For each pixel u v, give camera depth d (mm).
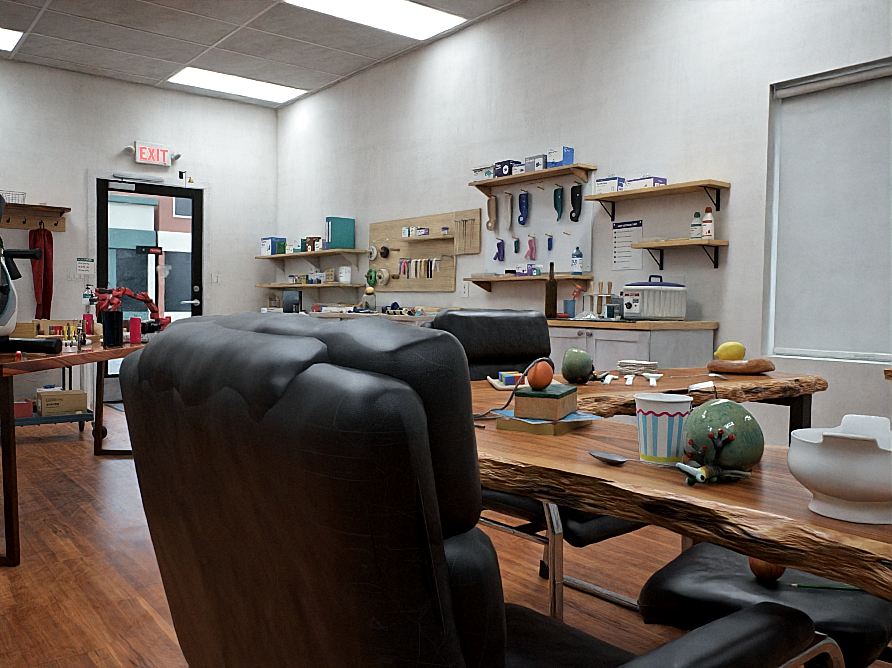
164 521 799
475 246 5542
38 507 3573
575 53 4789
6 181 6598
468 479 574
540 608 2476
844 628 1292
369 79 6678
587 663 992
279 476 558
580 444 1196
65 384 6952
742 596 1395
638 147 4416
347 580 522
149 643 2178
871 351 3502
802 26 3651
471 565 567
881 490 753
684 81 4168
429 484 519
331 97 7205
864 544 716
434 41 5935
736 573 1513
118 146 7149
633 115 4441
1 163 6570
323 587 547
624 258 4500
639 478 965
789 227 3800
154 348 763
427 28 5658
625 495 942
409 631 515
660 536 3279
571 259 4812
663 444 1032
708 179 3845
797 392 2352
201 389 652
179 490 739
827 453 777
